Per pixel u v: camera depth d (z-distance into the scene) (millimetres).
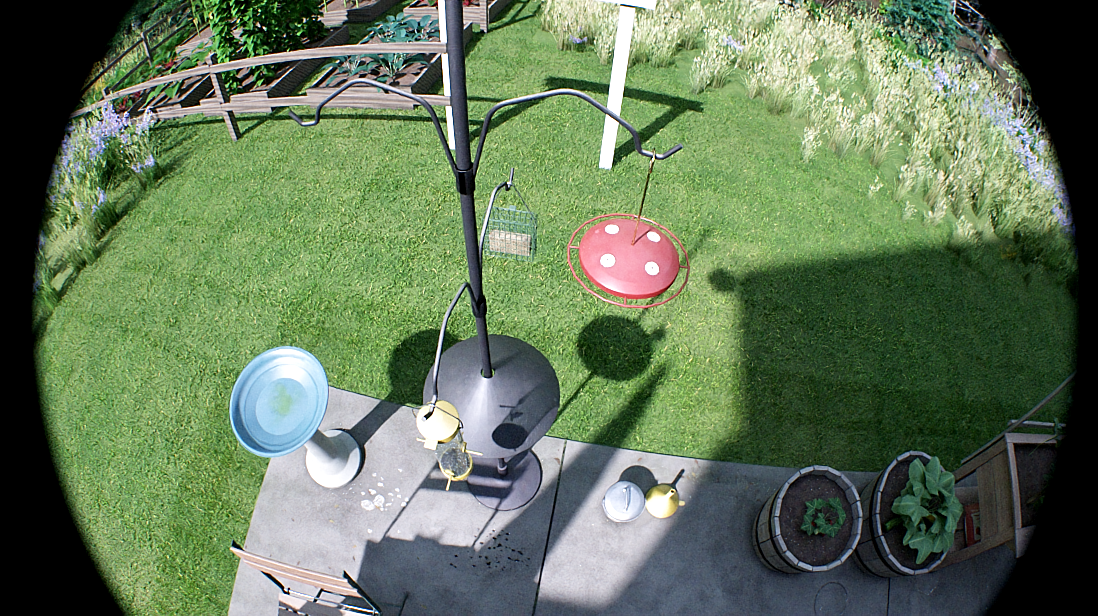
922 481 1643
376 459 2126
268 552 1772
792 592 1802
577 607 1791
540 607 1785
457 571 1855
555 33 5018
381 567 1826
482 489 2063
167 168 3432
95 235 2881
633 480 2149
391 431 2216
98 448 1847
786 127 4158
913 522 1595
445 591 1795
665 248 865
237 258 2792
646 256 841
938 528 1502
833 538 1694
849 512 1769
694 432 2311
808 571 1608
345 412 2250
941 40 6498
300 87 4154
